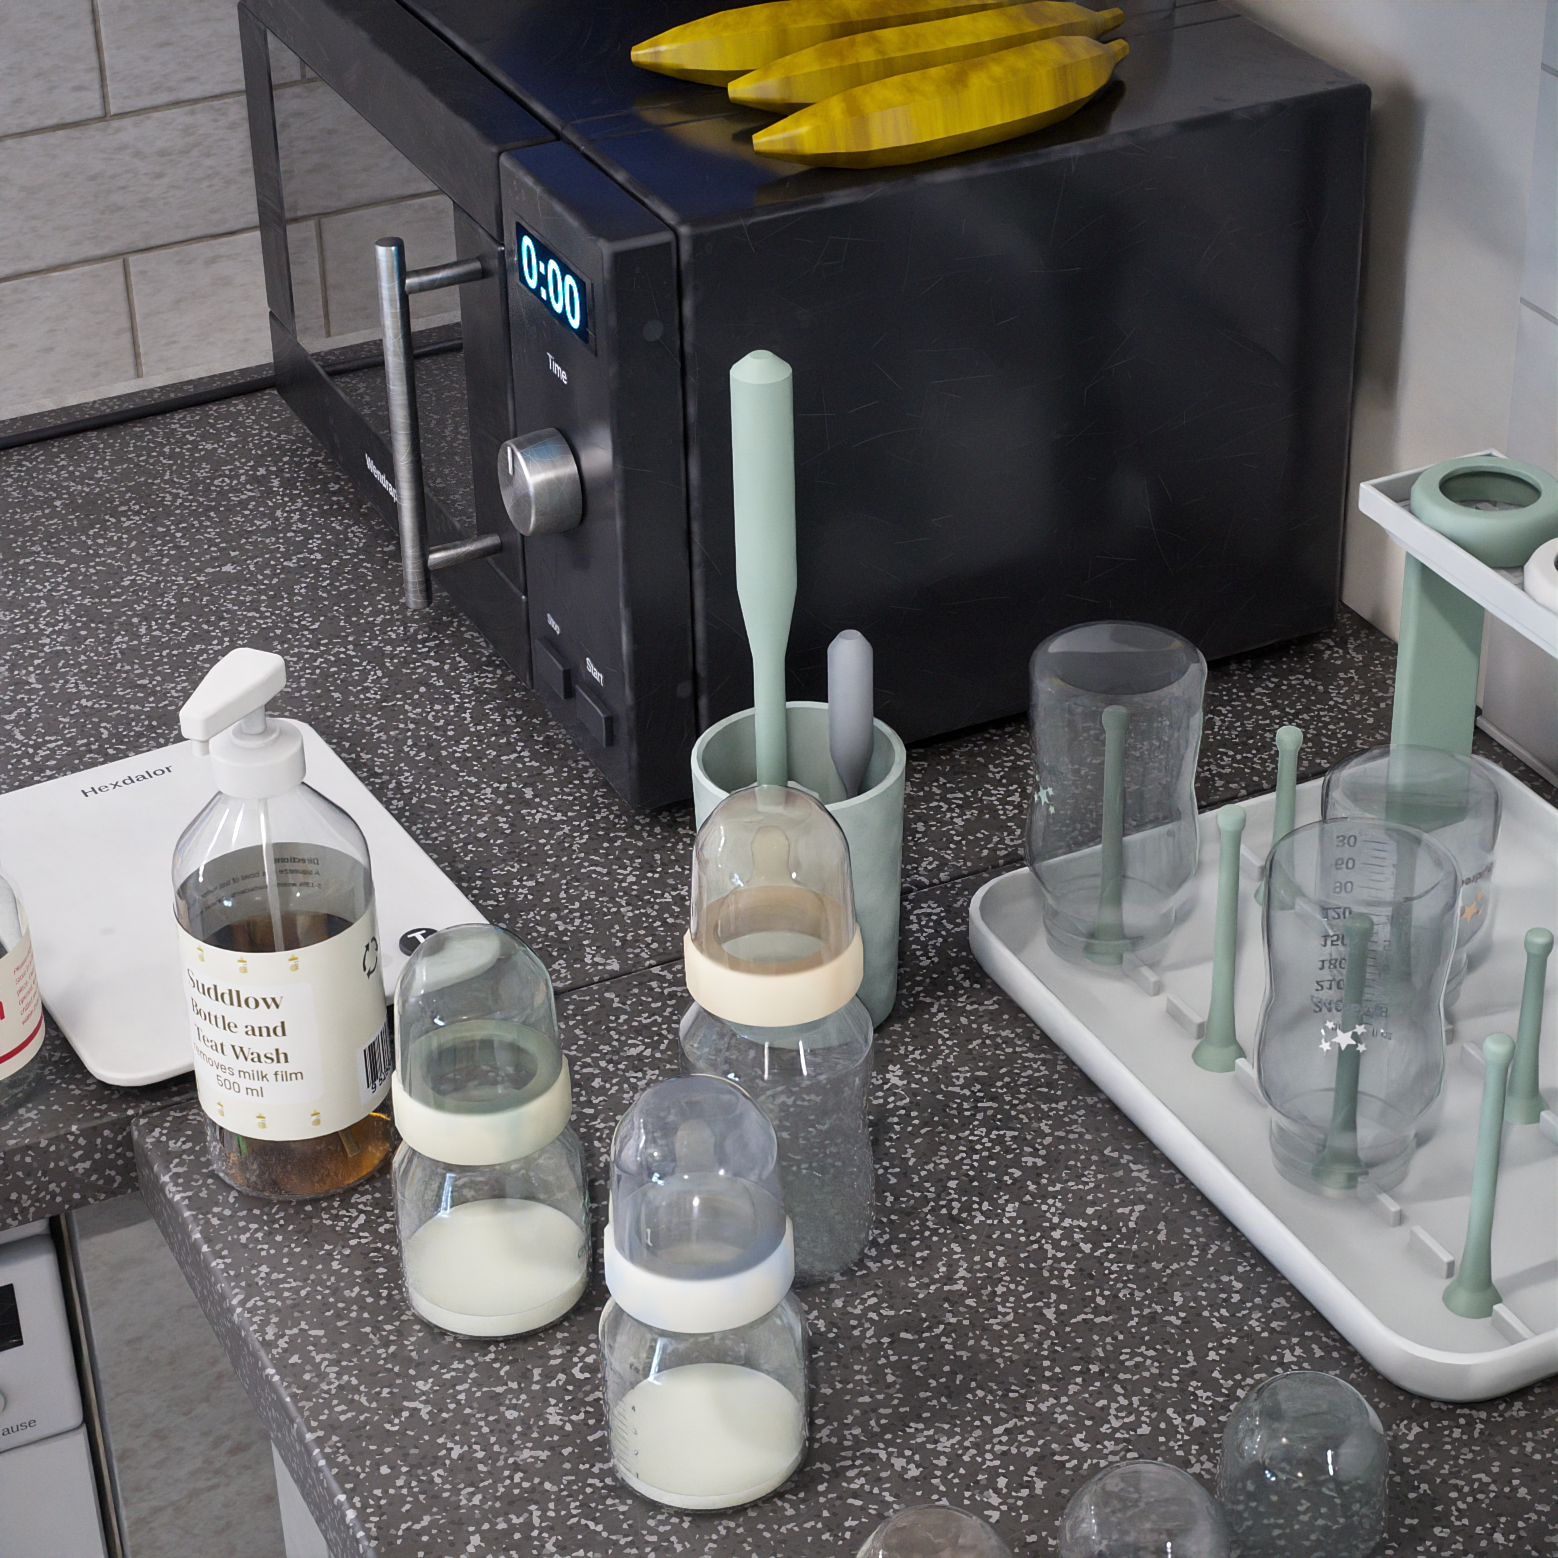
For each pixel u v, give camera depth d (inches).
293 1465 46.99
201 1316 56.56
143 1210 55.06
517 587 60.36
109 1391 56.46
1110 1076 51.38
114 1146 52.29
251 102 67.99
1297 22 61.16
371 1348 47.51
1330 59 60.51
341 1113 49.58
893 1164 50.67
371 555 66.81
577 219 53.43
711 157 55.16
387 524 67.87
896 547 57.43
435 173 58.85
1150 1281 48.34
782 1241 43.51
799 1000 45.96
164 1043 52.36
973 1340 47.39
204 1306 50.09
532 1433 46.01
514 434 58.62
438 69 58.99
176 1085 52.65
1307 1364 46.81
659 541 55.39
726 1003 46.14
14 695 62.63
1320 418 60.10
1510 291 57.40
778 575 49.73
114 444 71.12
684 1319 43.04
